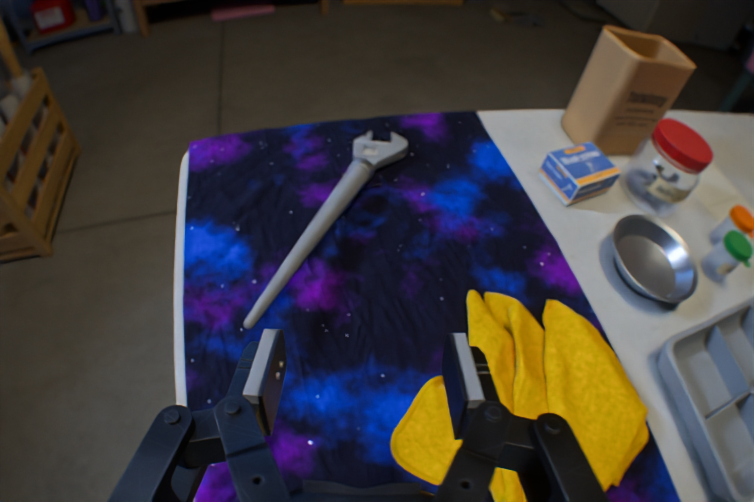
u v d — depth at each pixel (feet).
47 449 2.680
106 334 3.381
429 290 1.131
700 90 7.685
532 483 0.366
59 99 5.567
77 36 6.994
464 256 1.201
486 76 6.516
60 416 2.869
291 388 0.939
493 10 8.320
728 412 0.918
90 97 5.594
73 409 2.926
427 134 1.539
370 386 0.958
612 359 1.000
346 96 5.790
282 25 7.195
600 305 1.139
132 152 4.846
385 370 0.985
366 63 6.429
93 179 4.526
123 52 6.486
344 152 1.443
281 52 6.518
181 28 7.073
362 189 1.340
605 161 1.379
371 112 5.588
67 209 4.217
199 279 1.096
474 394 0.409
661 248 1.248
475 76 6.474
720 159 1.719
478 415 0.379
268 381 0.432
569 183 1.319
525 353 0.967
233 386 0.428
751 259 1.310
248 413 0.377
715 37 9.492
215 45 6.627
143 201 4.363
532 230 1.291
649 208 1.419
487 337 0.986
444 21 7.819
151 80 5.890
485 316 1.029
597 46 1.347
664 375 0.972
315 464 0.837
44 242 3.684
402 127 1.546
